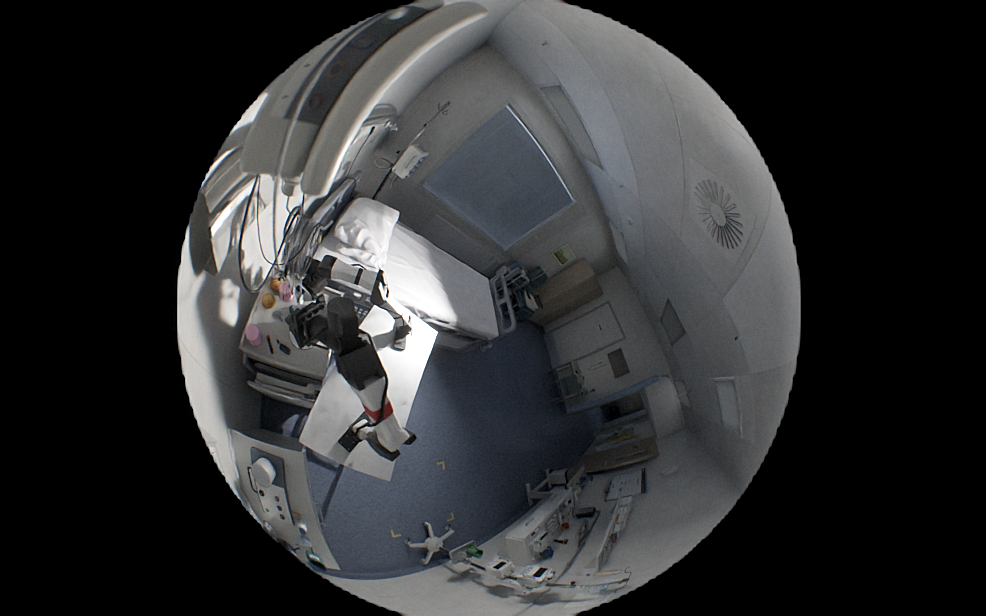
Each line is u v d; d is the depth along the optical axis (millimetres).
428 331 1175
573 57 414
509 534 948
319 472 744
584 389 4129
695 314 1231
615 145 1061
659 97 258
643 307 3711
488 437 2285
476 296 2194
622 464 2161
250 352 334
